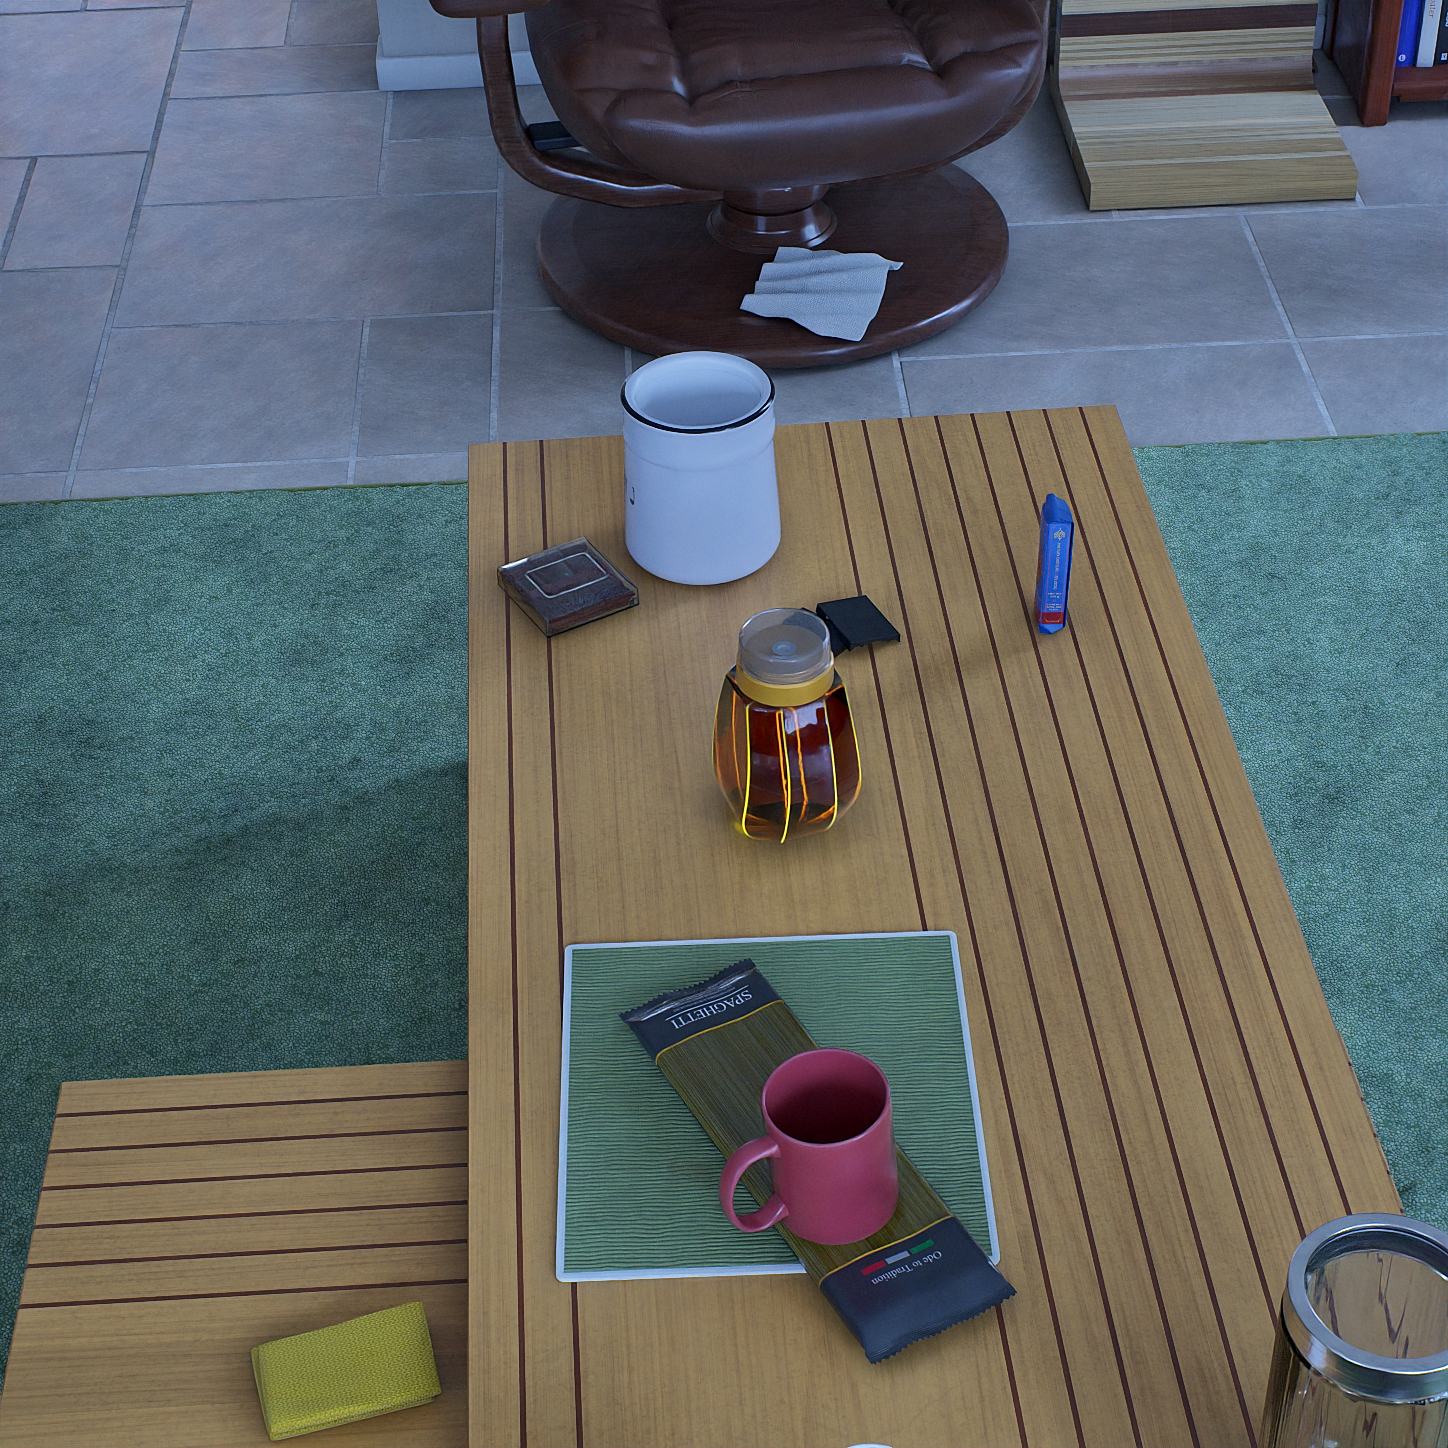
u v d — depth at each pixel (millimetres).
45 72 4028
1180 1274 1714
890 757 2125
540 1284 1720
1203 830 2048
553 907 1998
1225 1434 1618
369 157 3786
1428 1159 2271
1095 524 2370
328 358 3361
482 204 3669
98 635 2896
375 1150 1868
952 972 1929
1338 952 2471
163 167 3777
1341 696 2765
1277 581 2924
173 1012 2444
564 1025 1897
